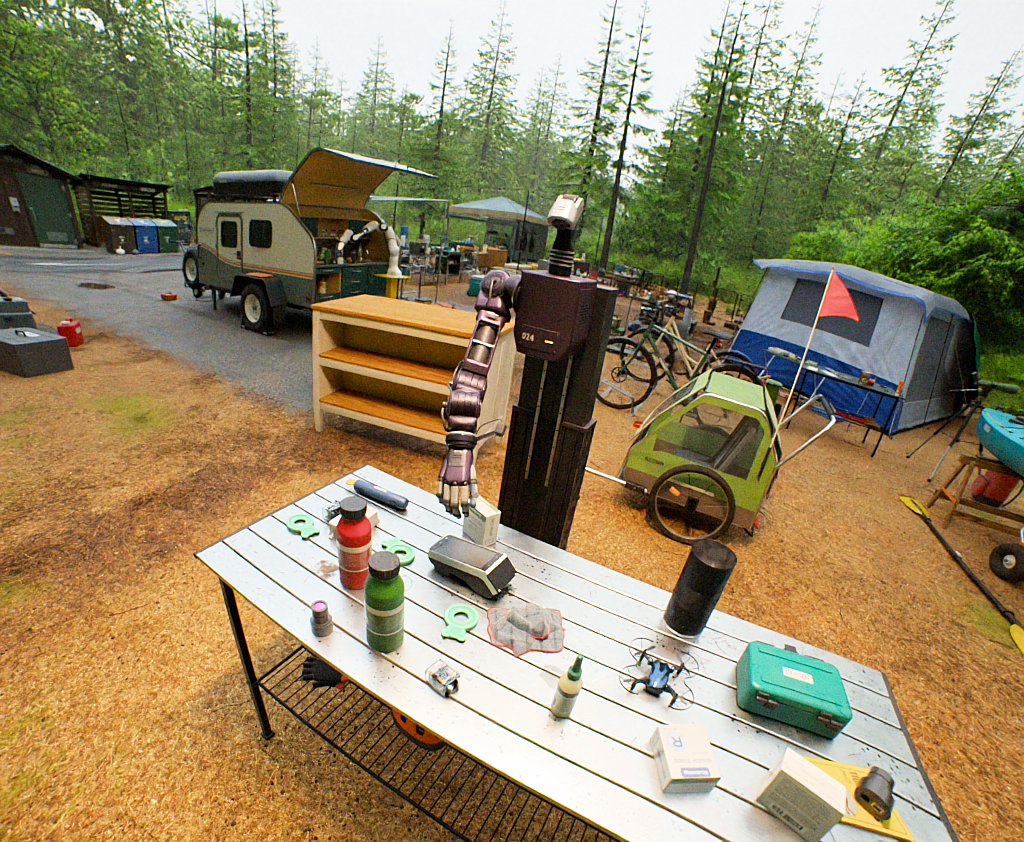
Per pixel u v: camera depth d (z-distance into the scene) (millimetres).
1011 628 2074
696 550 950
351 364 2901
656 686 777
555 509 1585
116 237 12203
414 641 847
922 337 5201
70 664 1312
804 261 6250
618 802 598
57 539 1793
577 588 1051
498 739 680
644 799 611
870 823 590
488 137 34393
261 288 5168
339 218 5554
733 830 570
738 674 828
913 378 5394
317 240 5562
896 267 11434
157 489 2265
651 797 607
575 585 1060
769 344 6842
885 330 5325
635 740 698
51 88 17962
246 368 4194
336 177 5164
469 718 710
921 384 5639
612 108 18757
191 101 31251
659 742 663
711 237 23788
